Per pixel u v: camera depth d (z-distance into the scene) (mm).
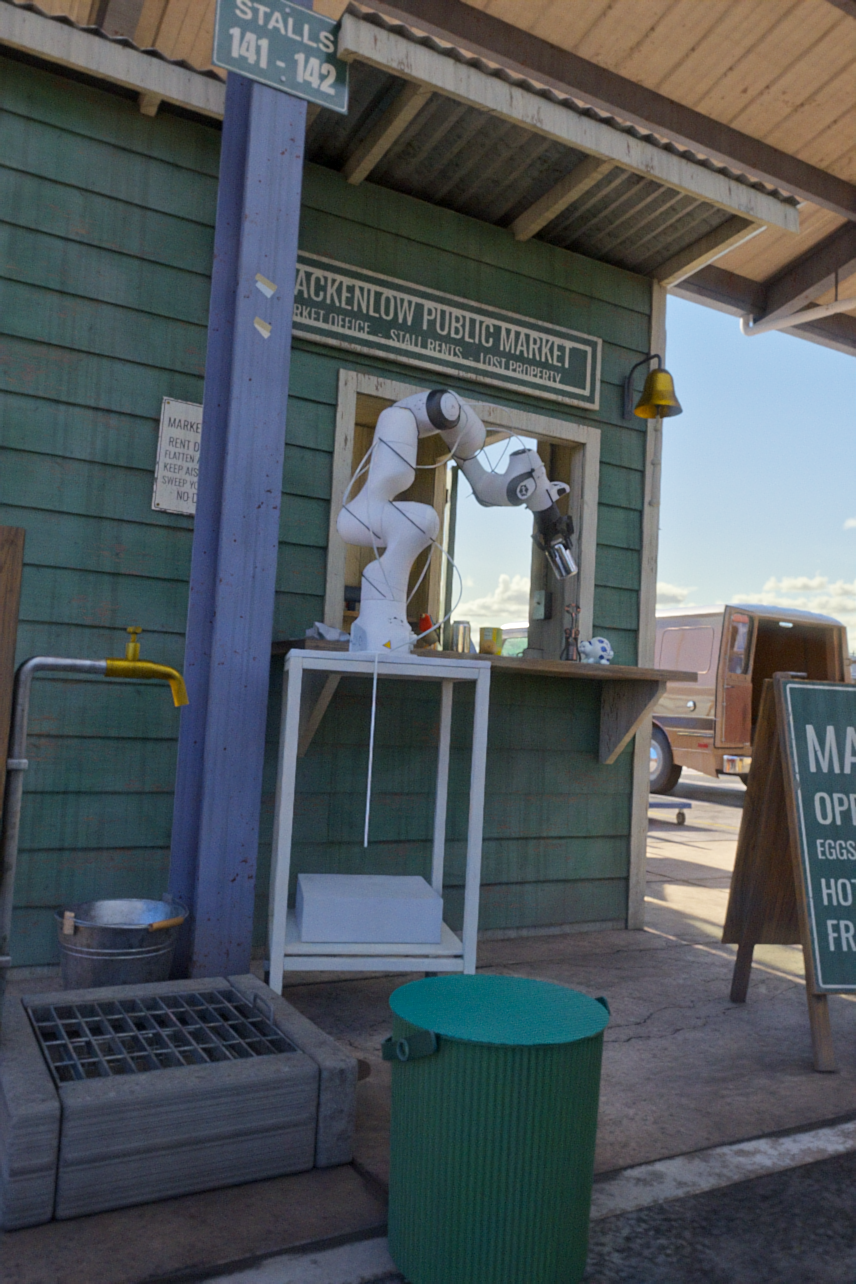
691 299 7516
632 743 3495
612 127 2864
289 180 2426
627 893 3461
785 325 7394
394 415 2380
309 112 2702
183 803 2501
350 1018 2325
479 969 2821
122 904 2346
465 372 3158
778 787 2510
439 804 2560
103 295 2635
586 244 3479
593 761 3413
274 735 2832
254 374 2364
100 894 2580
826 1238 1445
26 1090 1411
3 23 2411
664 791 9488
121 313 2665
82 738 2579
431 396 2409
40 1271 1260
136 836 2631
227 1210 1434
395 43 2504
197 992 1931
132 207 2690
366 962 2097
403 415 2384
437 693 3105
